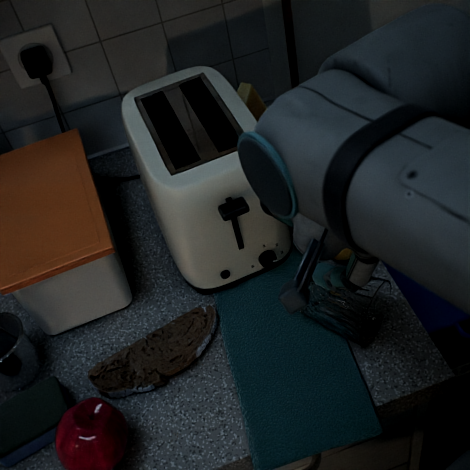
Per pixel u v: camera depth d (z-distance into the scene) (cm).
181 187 69.5
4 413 71.3
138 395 73.8
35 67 89.3
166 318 80.9
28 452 70.1
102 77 97.3
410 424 85.2
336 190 27.3
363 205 26.4
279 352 74.3
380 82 31.1
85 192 80.7
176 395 72.9
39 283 73.7
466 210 22.6
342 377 70.7
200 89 85.3
